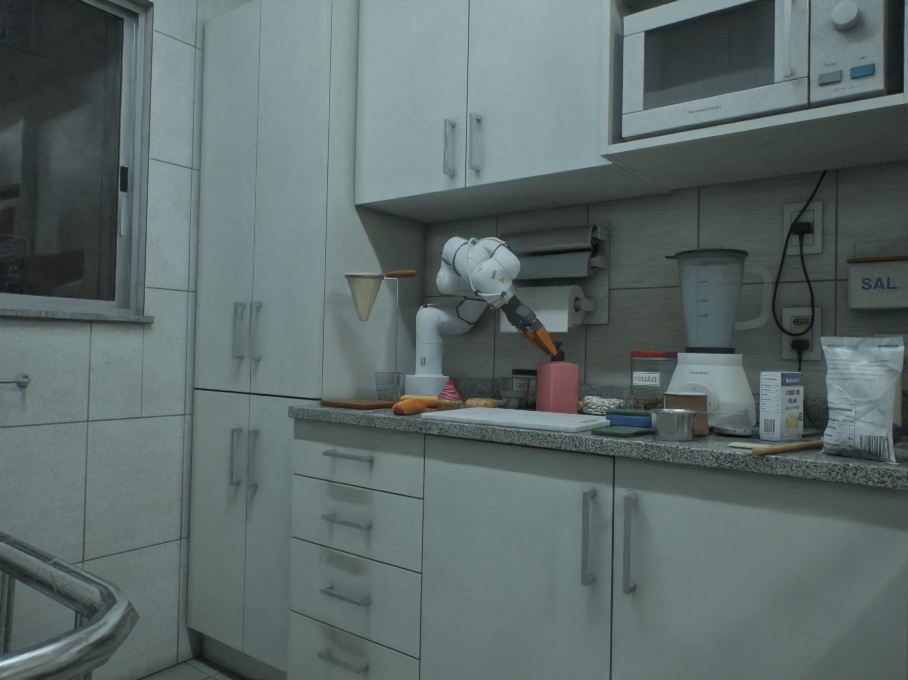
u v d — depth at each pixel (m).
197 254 2.205
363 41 1.930
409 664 1.498
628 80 1.374
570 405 1.644
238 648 2.001
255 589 1.961
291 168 1.920
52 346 1.852
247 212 2.039
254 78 2.038
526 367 1.955
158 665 2.103
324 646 1.664
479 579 1.391
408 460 1.517
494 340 2.027
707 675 1.112
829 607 1.008
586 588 1.247
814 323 1.499
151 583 2.084
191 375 2.189
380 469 1.568
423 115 1.784
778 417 1.216
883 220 1.434
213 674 2.095
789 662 1.039
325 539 1.673
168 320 2.125
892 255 1.418
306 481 1.722
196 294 2.202
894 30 1.270
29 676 0.075
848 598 0.994
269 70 1.995
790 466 1.028
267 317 1.965
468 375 2.079
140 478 2.054
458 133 1.712
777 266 1.557
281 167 1.947
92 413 1.939
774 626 1.053
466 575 1.411
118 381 1.999
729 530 1.098
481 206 1.915
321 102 1.851
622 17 1.446
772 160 1.407
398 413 1.553
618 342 1.786
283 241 1.932
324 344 1.847
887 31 1.142
